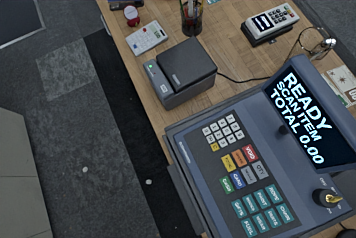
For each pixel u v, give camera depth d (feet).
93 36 6.506
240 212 1.620
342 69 2.326
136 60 2.623
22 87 6.256
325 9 5.959
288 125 1.422
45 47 6.574
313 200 1.526
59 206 5.200
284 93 1.354
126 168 5.292
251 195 1.632
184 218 4.845
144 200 5.040
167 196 5.013
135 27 2.761
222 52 2.534
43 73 6.317
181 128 1.974
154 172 5.196
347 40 5.638
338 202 1.428
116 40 2.735
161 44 2.650
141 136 5.480
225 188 1.681
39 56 6.503
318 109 1.174
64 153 5.563
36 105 6.042
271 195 1.582
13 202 4.155
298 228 1.510
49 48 6.548
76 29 6.646
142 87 2.513
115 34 2.762
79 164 5.441
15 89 6.261
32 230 4.282
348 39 5.643
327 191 1.450
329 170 1.256
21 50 6.636
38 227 4.459
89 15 6.748
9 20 7.011
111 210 5.052
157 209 4.956
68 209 5.159
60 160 5.521
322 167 1.292
